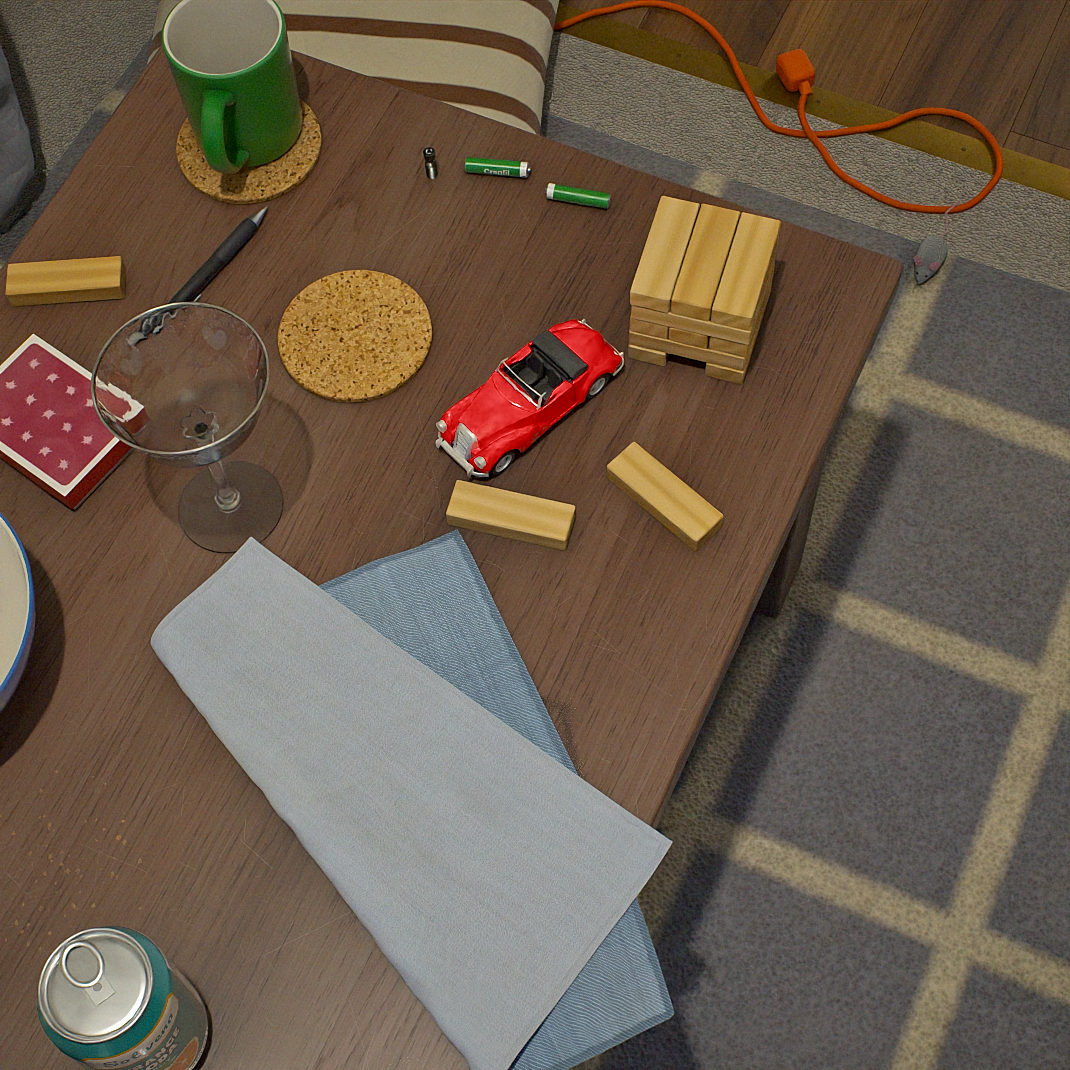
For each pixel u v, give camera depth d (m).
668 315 1.095
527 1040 0.945
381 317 1.163
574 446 1.121
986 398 1.626
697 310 1.081
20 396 1.124
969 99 1.789
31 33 1.871
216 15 1.189
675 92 1.806
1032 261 1.698
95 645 1.070
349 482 1.115
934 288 1.682
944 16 1.840
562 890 0.990
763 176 1.755
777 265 1.178
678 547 1.087
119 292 1.177
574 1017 0.962
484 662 1.055
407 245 1.196
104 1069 0.872
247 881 1.001
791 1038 1.374
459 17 1.704
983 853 1.434
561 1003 0.963
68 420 1.114
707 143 1.775
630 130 1.786
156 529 1.105
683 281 1.085
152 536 1.103
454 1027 0.945
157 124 1.250
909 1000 1.384
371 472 1.118
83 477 1.096
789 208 1.729
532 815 1.010
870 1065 1.363
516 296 1.174
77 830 1.018
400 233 1.201
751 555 1.083
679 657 1.054
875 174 1.751
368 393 1.137
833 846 1.441
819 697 1.500
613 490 1.106
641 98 1.804
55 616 1.080
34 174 1.786
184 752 1.038
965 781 1.462
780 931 1.411
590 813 1.009
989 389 1.630
